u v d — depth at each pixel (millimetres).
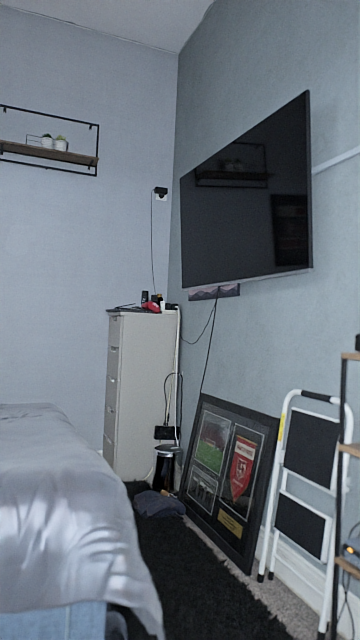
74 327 3258
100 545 1205
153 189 3433
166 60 3517
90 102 3304
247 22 2540
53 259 3207
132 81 3418
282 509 1880
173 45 3452
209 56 3000
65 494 1254
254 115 2415
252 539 1994
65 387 3234
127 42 3405
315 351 1858
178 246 3340
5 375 3090
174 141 3535
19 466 1358
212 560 2018
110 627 1462
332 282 1786
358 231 1670
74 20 3222
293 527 1801
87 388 3290
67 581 1179
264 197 2077
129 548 1223
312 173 1913
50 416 2153
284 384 2043
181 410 3110
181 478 2757
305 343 1921
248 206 2199
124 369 3025
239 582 1850
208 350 2700
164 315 3125
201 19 3150
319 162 1897
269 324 2180
